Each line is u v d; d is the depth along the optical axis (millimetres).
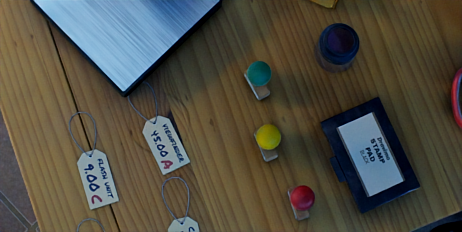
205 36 1024
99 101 1004
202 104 1007
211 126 1002
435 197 992
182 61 1017
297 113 1008
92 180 982
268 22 1031
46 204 976
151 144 993
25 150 989
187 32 1002
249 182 989
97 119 999
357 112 994
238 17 1031
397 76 1022
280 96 1012
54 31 1020
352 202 988
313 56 1024
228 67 1017
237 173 991
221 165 993
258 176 991
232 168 992
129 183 985
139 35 1000
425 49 1030
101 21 1002
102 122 999
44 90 1004
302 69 1020
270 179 991
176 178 988
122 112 1002
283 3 1036
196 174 989
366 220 984
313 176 993
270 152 980
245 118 1005
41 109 1000
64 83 1007
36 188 980
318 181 992
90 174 984
